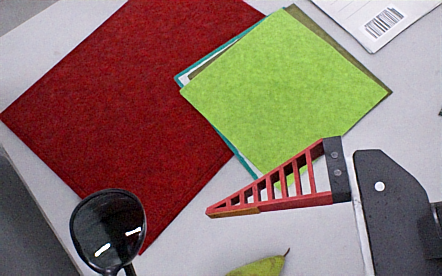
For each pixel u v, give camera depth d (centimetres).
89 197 36.6
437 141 61.5
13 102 68.7
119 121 66.0
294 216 59.1
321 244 57.5
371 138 62.4
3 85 70.5
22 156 65.6
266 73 66.4
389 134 62.4
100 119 66.4
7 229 63.6
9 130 67.4
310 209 59.3
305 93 65.0
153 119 65.7
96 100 67.7
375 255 29.1
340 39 68.9
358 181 31.8
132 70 69.2
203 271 57.4
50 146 65.4
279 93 65.0
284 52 67.6
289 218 59.1
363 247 30.2
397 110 63.7
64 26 74.0
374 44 67.5
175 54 69.7
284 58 67.2
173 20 72.2
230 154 62.7
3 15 174.3
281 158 61.7
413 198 29.8
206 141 63.7
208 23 71.4
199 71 67.7
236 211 33.0
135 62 69.7
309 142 62.2
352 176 32.1
